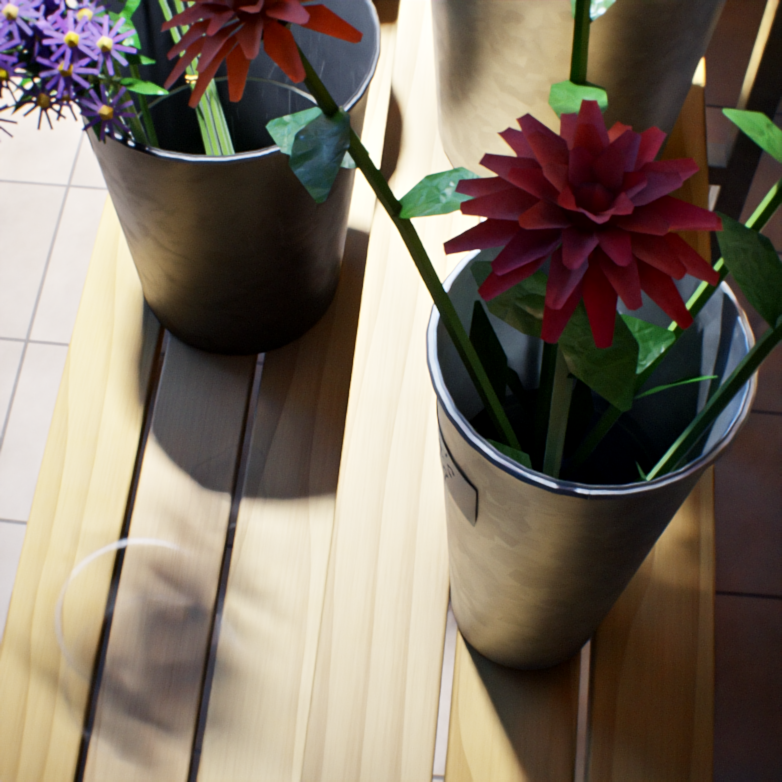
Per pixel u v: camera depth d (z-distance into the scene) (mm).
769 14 1035
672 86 998
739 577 1399
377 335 1053
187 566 1198
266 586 1191
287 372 1293
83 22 847
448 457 730
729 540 1419
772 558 1410
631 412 831
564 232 449
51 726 1126
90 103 871
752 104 1101
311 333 1314
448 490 775
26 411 1474
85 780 1105
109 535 1210
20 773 1105
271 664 1157
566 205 449
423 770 894
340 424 1268
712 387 743
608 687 924
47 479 1235
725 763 1305
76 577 1190
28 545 1203
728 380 635
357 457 1003
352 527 977
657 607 952
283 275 1196
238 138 1325
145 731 1126
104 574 1192
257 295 1209
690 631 944
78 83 891
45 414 1473
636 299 447
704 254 1096
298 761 1118
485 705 916
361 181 1402
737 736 1318
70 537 1208
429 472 999
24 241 1580
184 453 1251
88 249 1576
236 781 1108
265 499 1231
